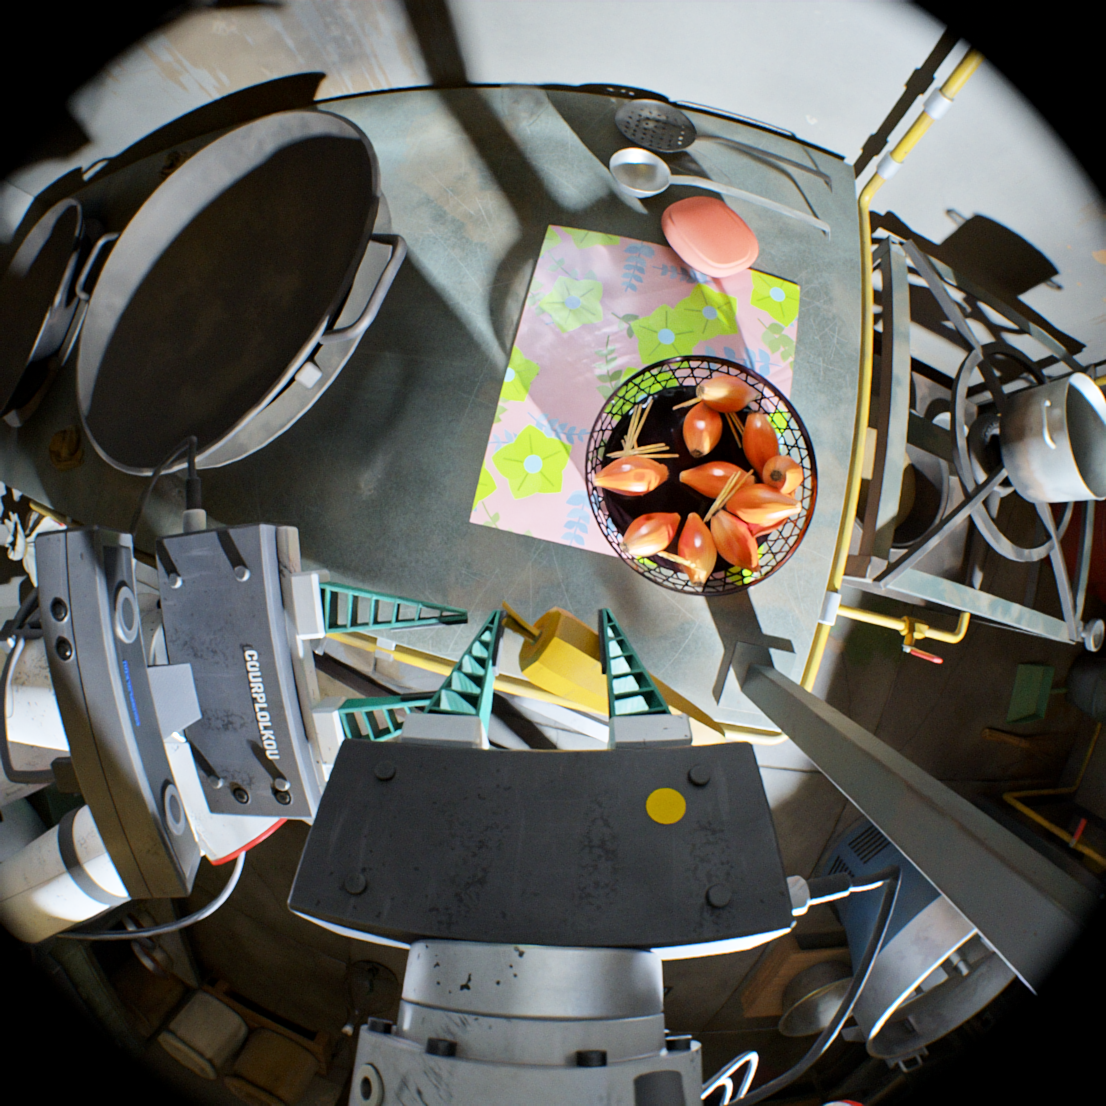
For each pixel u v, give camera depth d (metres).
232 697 0.151
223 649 0.150
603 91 0.479
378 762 0.118
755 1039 1.109
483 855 0.096
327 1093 1.082
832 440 0.467
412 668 1.155
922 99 0.271
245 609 0.152
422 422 0.504
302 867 0.090
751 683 0.457
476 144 0.488
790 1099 0.961
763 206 0.462
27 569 0.872
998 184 0.319
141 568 1.230
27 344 0.615
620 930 0.079
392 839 0.099
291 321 0.572
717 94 0.428
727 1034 1.118
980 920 0.098
